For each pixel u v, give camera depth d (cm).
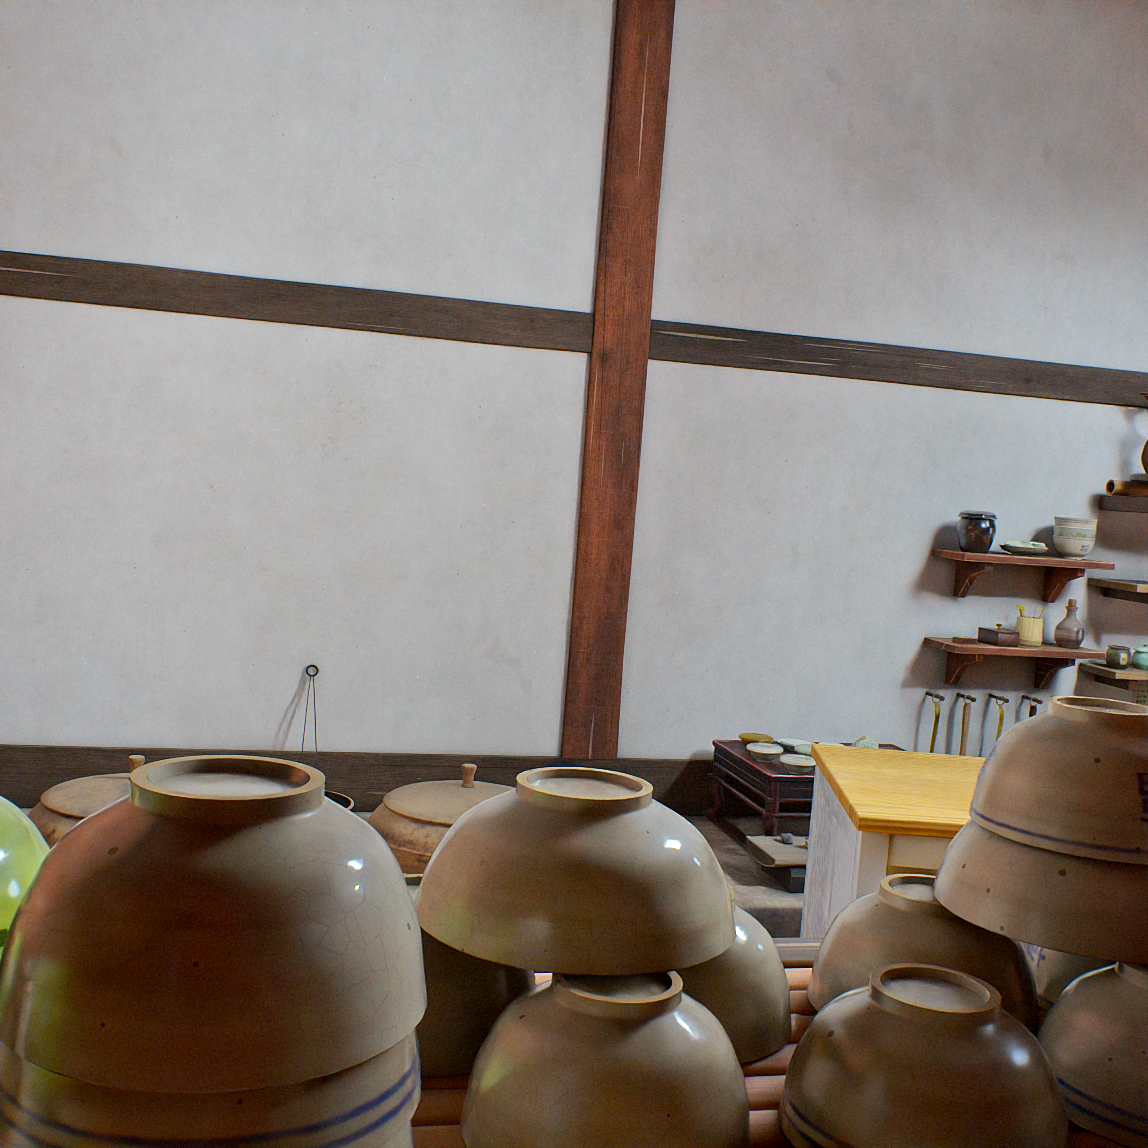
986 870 70.6
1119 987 65.4
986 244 414.6
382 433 375.4
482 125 374.2
